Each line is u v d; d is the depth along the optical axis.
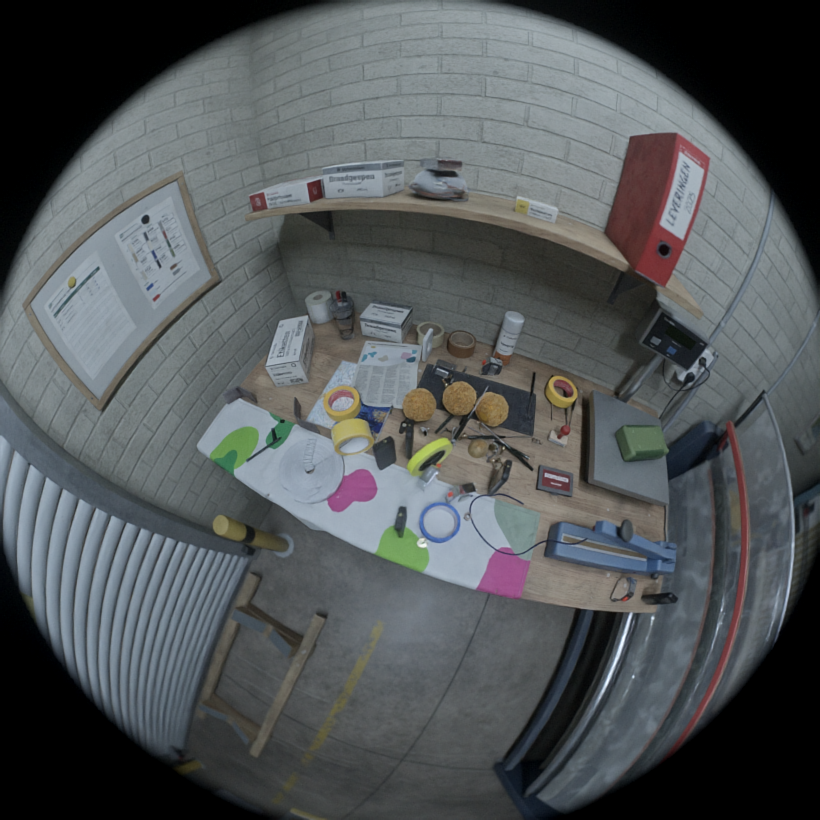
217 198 0.506
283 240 0.855
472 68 0.195
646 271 0.298
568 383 0.805
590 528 0.589
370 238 0.764
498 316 0.849
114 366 0.416
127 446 0.520
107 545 0.385
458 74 0.224
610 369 0.796
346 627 1.107
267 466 0.687
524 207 0.407
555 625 1.064
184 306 0.599
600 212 0.423
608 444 0.623
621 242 0.359
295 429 0.751
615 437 0.635
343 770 0.460
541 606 1.142
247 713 0.648
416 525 0.616
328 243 0.824
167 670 0.479
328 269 0.929
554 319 0.761
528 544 0.580
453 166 0.366
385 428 0.764
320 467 0.669
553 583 0.520
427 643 1.066
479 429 0.763
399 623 1.132
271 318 1.044
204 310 0.698
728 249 0.220
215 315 0.753
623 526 0.374
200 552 0.869
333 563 1.307
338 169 0.412
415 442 0.740
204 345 0.755
